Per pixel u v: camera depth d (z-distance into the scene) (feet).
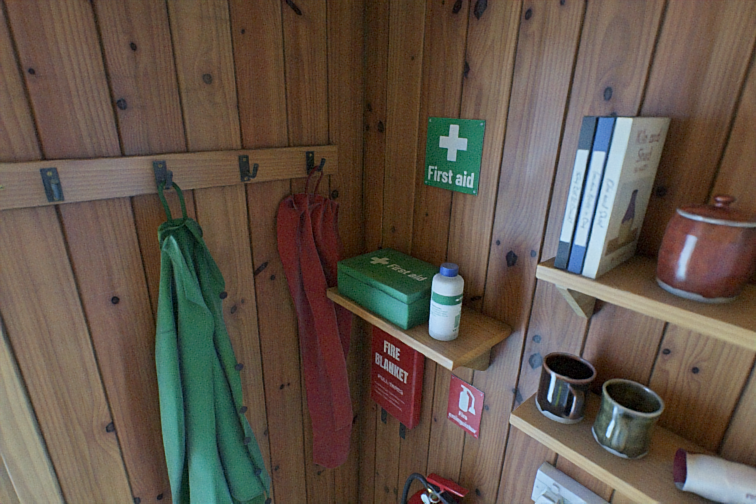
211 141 2.758
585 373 2.367
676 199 2.015
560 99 2.312
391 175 3.454
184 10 2.441
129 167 2.433
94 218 2.440
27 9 2.007
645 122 1.722
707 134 1.872
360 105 3.479
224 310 3.182
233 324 3.270
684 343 2.128
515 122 2.539
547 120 2.392
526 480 3.113
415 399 3.738
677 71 1.901
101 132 2.343
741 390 1.998
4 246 2.205
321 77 3.162
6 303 2.281
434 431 3.793
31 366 2.444
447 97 2.867
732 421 2.053
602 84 2.140
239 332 3.328
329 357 3.611
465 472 3.603
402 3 2.971
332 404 3.727
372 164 3.600
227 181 2.848
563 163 2.379
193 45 2.525
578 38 2.180
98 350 2.663
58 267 2.393
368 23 3.261
